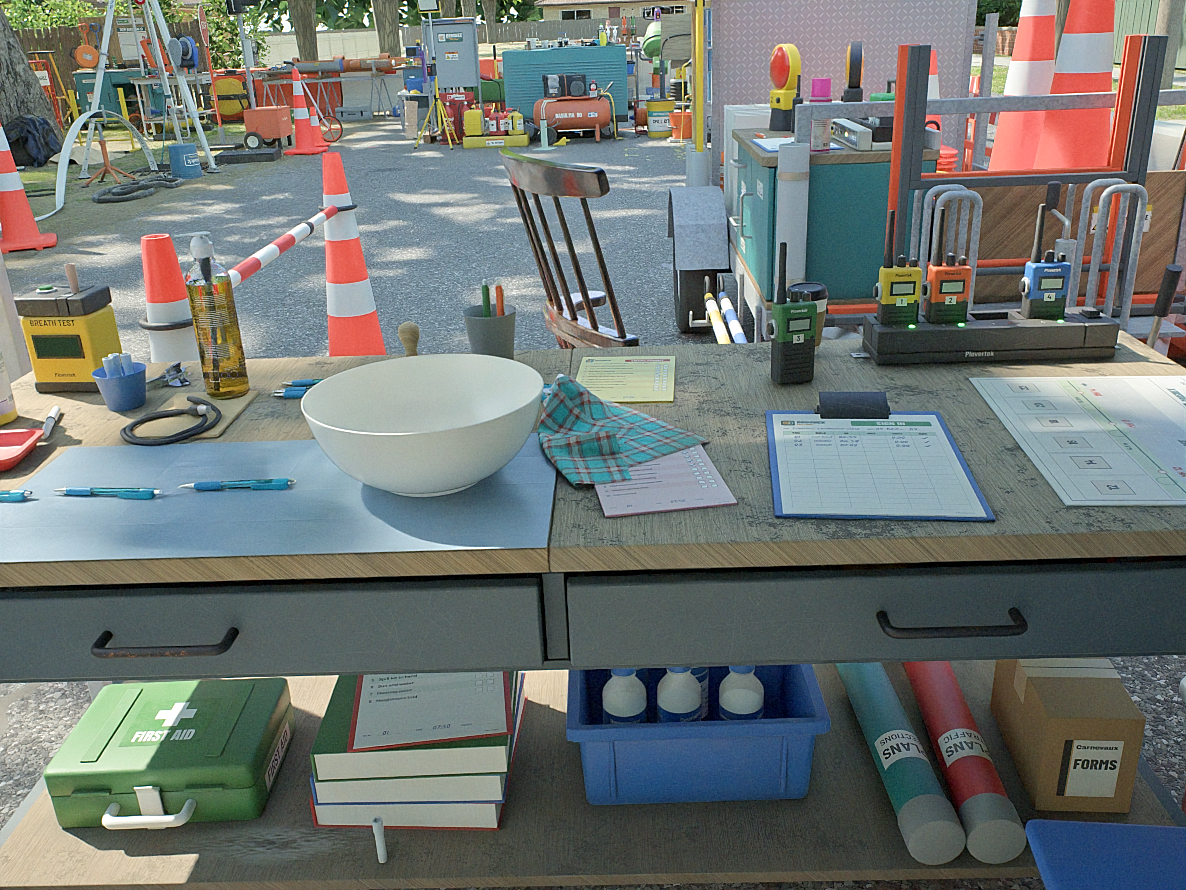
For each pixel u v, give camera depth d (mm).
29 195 9203
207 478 1263
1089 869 1045
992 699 1670
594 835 1456
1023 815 1459
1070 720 1407
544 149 11085
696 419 1387
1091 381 1456
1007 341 1548
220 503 1194
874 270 3097
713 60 4947
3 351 1766
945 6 4842
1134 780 1437
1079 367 1522
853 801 1499
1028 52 3478
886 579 1091
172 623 1125
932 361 1561
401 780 1446
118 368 1518
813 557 1065
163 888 1409
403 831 1478
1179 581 1086
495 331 1563
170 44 9974
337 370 1651
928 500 1119
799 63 3491
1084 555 1059
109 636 1126
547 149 11074
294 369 1665
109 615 1122
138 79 13593
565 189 1842
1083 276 3062
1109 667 1507
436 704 1496
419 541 1085
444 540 1085
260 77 15497
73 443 1396
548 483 1209
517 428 1144
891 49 4916
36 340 1566
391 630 1124
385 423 1306
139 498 1213
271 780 1563
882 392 1372
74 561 1081
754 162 3297
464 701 1500
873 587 1094
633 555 1067
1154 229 3006
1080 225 2776
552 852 1430
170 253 2047
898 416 1353
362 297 3448
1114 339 1544
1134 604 1097
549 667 1163
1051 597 1096
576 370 1603
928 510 1097
